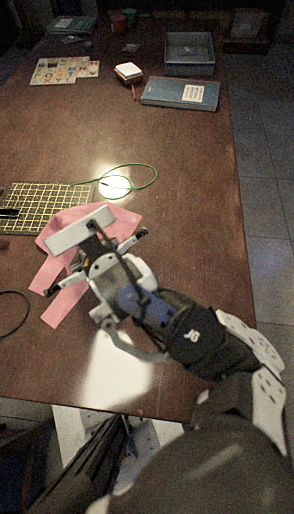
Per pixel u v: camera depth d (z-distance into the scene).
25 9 3.113
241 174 1.887
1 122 0.950
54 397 0.469
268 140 2.100
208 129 0.907
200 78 1.108
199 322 0.239
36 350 0.513
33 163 0.822
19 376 0.488
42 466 1.007
